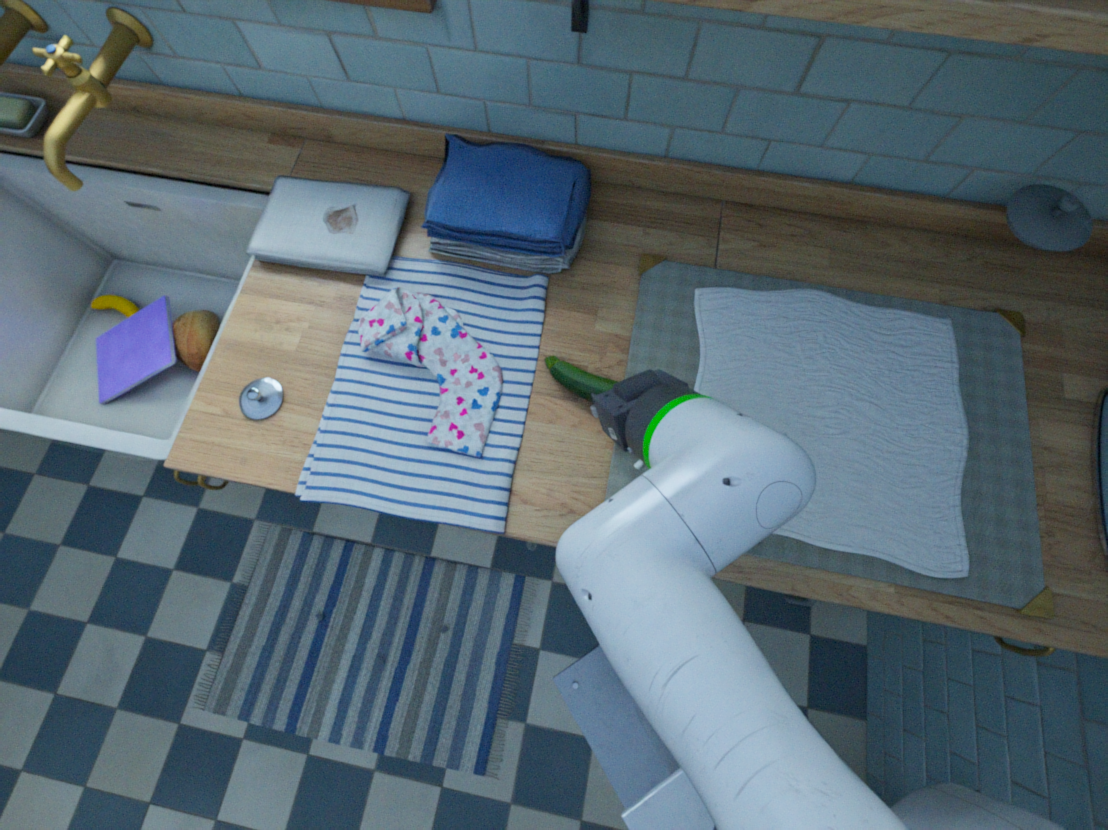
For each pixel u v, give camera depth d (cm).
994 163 70.9
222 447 72.4
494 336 77.0
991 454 69.9
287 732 139.8
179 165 88.3
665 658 32.7
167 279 117.7
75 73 70.1
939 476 69.0
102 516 159.1
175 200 90.0
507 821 133.0
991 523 67.0
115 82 86.5
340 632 147.2
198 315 106.4
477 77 73.9
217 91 86.2
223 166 88.1
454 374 74.1
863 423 71.4
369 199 82.1
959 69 60.2
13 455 165.6
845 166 76.1
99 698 143.2
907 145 70.8
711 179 80.6
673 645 32.8
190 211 92.5
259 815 134.0
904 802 55.5
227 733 140.0
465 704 141.0
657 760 135.6
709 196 84.2
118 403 108.3
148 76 86.0
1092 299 77.9
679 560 37.3
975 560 65.6
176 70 83.6
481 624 147.4
